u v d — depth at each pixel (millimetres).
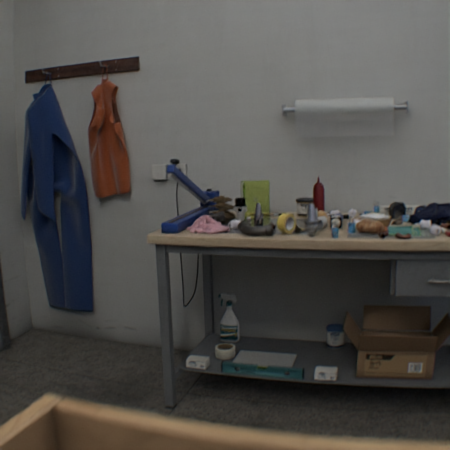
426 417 2125
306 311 2867
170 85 3016
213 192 2824
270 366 2371
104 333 3351
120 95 3134
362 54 2623
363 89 2642
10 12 3334
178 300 3136
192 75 2963
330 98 2708
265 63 2811
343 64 2665
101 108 3062
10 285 3361
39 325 3541
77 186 3203
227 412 2377
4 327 3164
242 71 2860
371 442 509
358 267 2742
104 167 3142
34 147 3195
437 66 2491
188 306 3117
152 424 584
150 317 3216
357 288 2754
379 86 2611
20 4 3336
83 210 3229
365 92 2640
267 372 2368
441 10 2447
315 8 2682
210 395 2561
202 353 2685
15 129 3435
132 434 585
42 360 3019
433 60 2495
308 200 2611
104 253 3283
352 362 2439
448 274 1945
